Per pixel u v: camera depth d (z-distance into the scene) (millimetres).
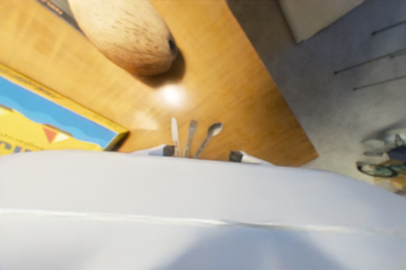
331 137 1261
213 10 167
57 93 197
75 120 186
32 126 183
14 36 159
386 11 745
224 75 212
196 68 201
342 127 1205
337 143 1319
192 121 251
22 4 145
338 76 927
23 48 165
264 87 231
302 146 327
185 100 227
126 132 234
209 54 193
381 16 756
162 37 122
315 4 579
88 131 197
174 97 222
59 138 198
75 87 196
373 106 1113
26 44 164
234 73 212
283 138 304
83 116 184
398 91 1058
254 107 250
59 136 196
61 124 187
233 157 102
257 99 242
